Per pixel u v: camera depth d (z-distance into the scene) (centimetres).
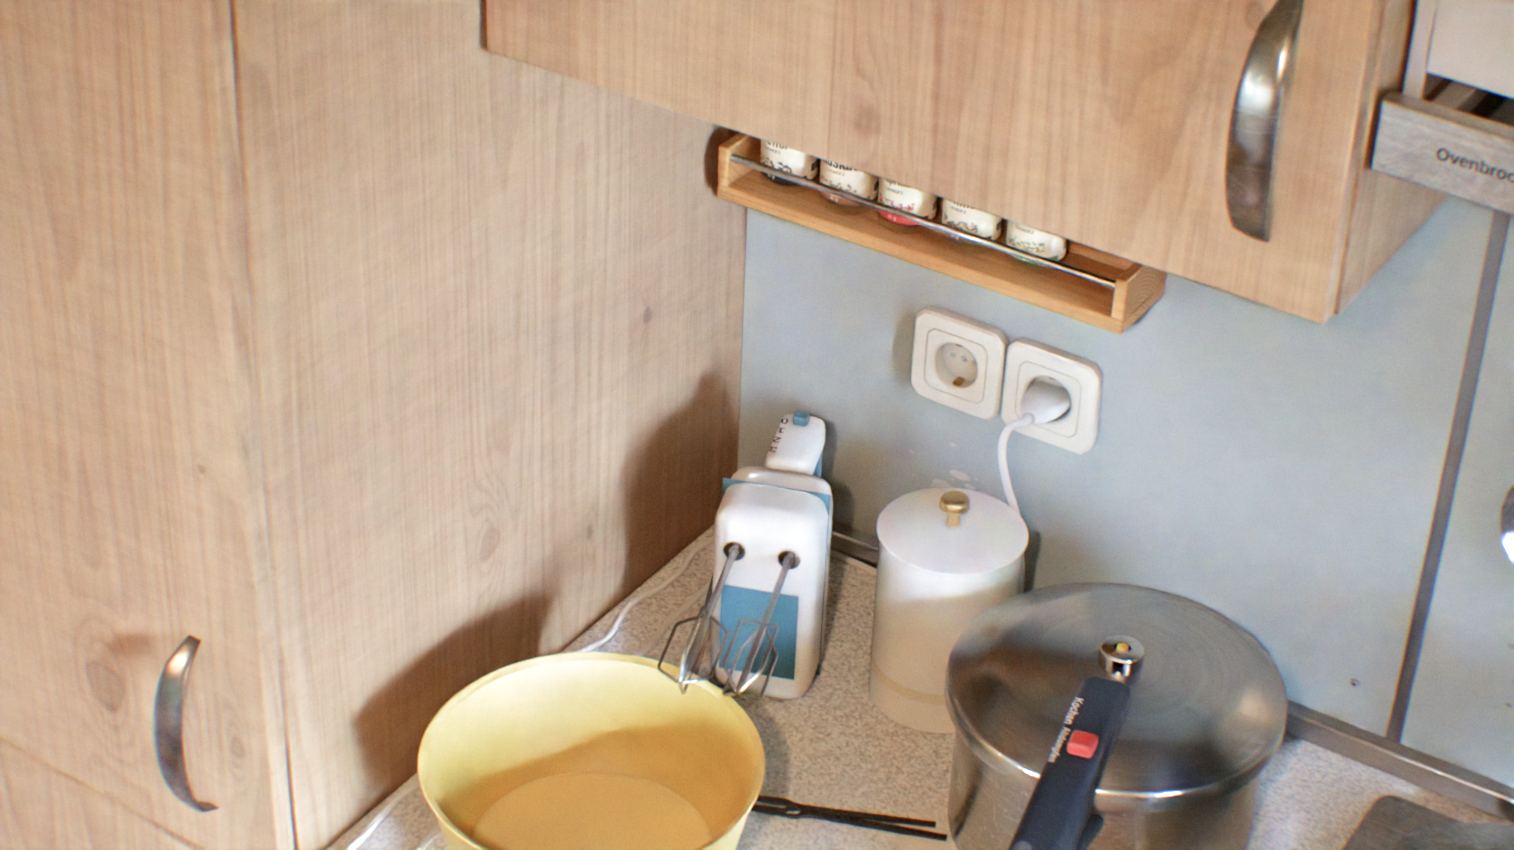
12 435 187.0
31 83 168.5
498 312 193.3
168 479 178.8
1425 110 146.3
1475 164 145.6
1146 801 183.1
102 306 174.5
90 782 201.8
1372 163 149.2
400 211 179.0
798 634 207.7
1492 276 184.3
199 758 191.8
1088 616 197.0
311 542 182.6
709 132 210.5
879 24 161.3
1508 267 183.5
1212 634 195.9
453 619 201.7
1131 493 210.7
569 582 214.9
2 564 195.1
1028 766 184.9
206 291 167.8
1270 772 206.8
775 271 220.8
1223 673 192.0
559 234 196.8
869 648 218.4
